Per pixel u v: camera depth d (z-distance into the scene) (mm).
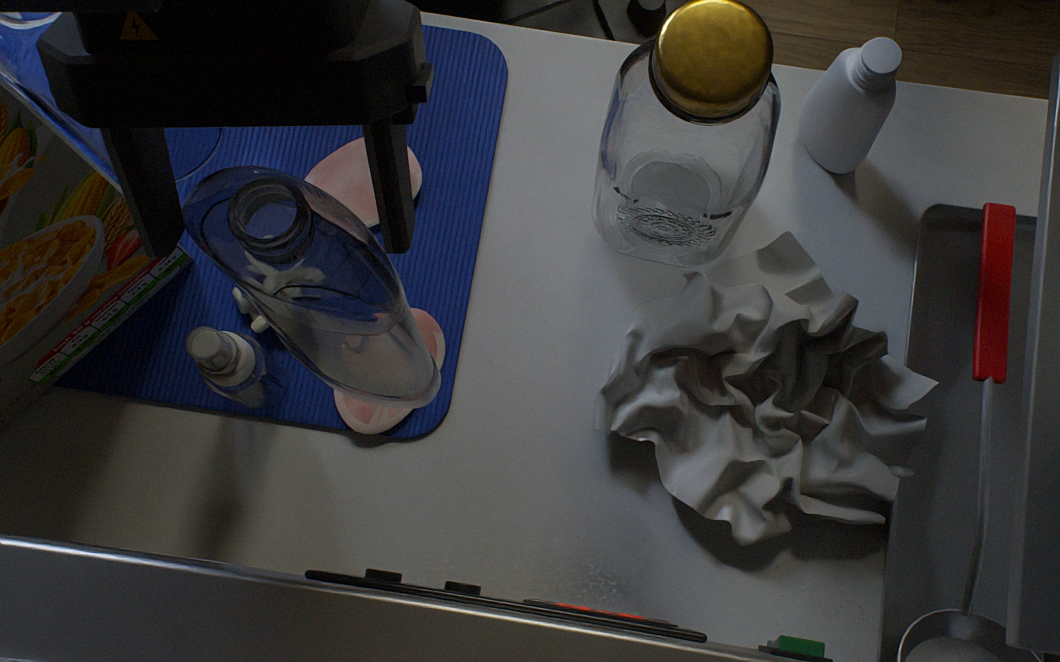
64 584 454
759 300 751
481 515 752
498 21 1611
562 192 797
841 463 738
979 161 802
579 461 759
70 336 732
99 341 767
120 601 453
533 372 771
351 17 374
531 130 805
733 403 752
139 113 385
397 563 746
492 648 450
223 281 779
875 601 743
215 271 781
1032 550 548
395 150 409
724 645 520
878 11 1800
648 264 787
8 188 571
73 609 452
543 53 817
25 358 710
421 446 761
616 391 752
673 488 745
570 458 760
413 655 449
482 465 759
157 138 427
